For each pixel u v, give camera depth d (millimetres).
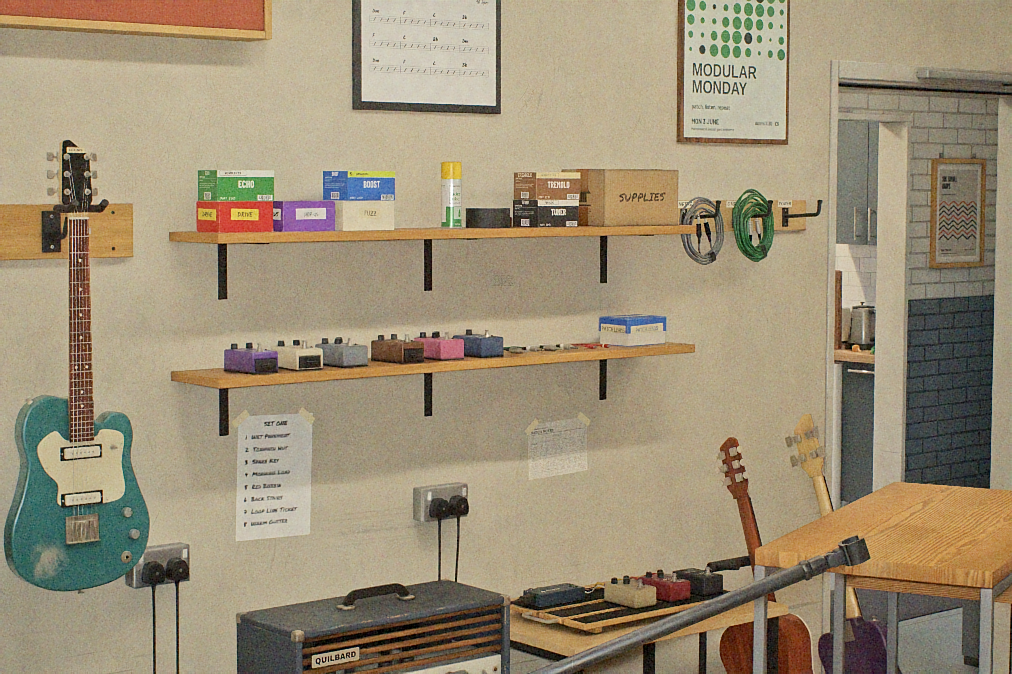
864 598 8038
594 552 5240
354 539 4720
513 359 4725
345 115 4625
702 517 5502
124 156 4253
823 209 5753
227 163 4423
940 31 6057
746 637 5194
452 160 4842
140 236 4291
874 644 5343
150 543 4356
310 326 4598
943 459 9354
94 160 4064
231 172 4252
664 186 5043
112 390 4270
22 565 3998
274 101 4494
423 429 4836
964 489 4796
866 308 9690
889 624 4919
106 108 4218
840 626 4504
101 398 4254
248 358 4294
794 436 5569
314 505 4638
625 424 5284
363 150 4665
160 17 4183
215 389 4440
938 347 9271
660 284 5337
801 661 5107
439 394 4862
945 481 9374
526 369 5042
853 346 9584
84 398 4056
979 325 9473
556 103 5052
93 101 4197
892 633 4917
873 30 5849
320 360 4397
